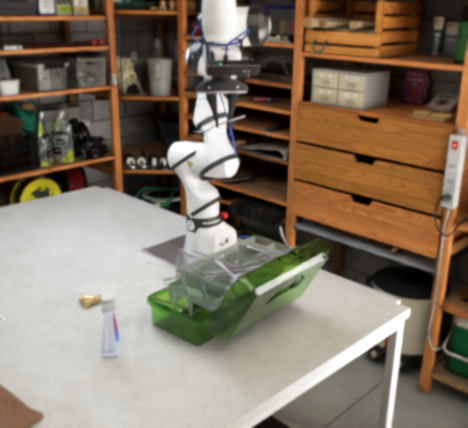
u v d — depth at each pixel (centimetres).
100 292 186.1
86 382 142.6
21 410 130.2
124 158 379.8
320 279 197.7
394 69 312.1
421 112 258.6
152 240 226.7
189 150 201.6
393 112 271.6
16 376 144.3
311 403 274.7
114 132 359.5
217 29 145.6
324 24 270.4
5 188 374.8
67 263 205.8
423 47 298.6
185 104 354.6
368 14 315.0
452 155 242.0
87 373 146.0
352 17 301.5
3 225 238.6
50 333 163.0
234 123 333.9
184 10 337.0
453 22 272.4
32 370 146.8
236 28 148.7
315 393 281.8
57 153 344.5
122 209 259.2
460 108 239.5
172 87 394.7
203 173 199.9
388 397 188.9
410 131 255.8
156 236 230.6
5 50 301.4
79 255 212.4
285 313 175.8
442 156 248.5
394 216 271.1
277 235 398.5
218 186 371.3
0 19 294.9
